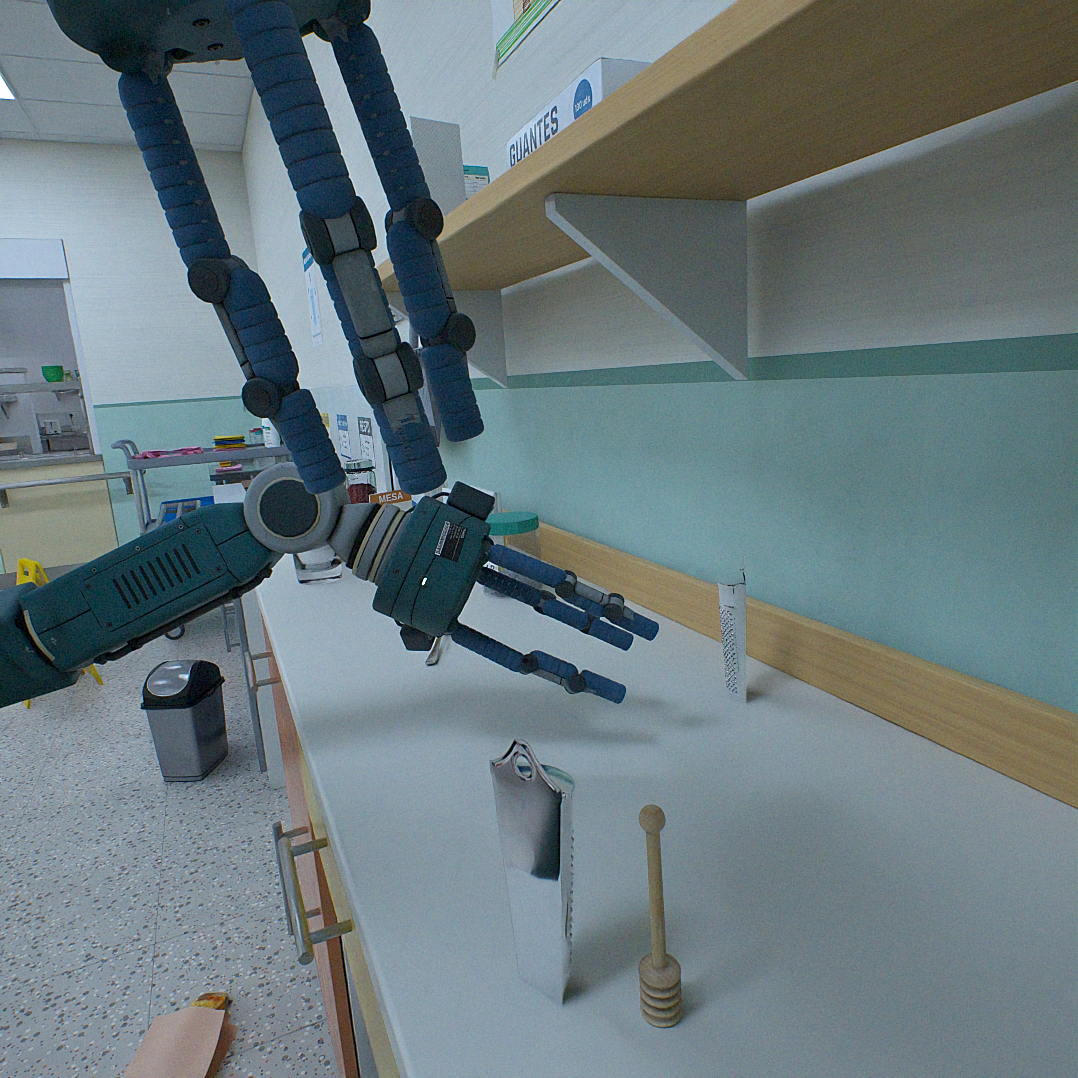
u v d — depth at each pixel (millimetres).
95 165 4913
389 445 237
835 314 669
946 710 576
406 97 1702
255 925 1722
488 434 1527
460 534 555
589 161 549
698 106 448
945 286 569
